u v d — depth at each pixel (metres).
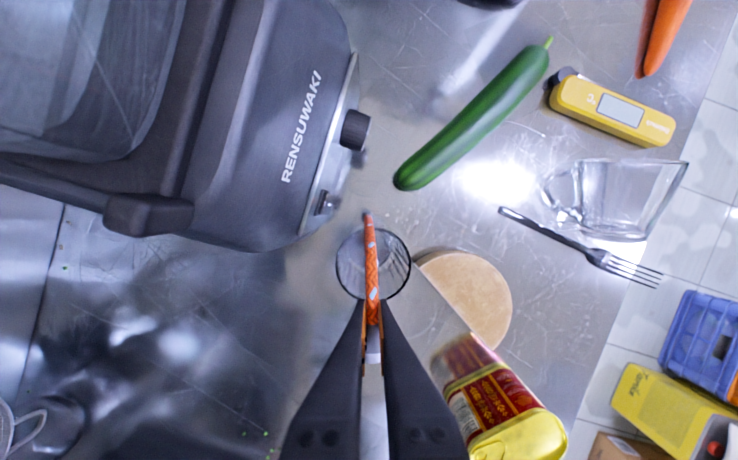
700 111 1.218
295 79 0.156
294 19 0.141
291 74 0.152
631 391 1.243
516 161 0.330
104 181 0.121
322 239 0.328
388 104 0.318
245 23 0.129
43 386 0.327
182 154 0.124
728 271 1.290
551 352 0.354
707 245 1.274
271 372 0.338
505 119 0.326
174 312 0.327
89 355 0.326
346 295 0.335
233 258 0.324
